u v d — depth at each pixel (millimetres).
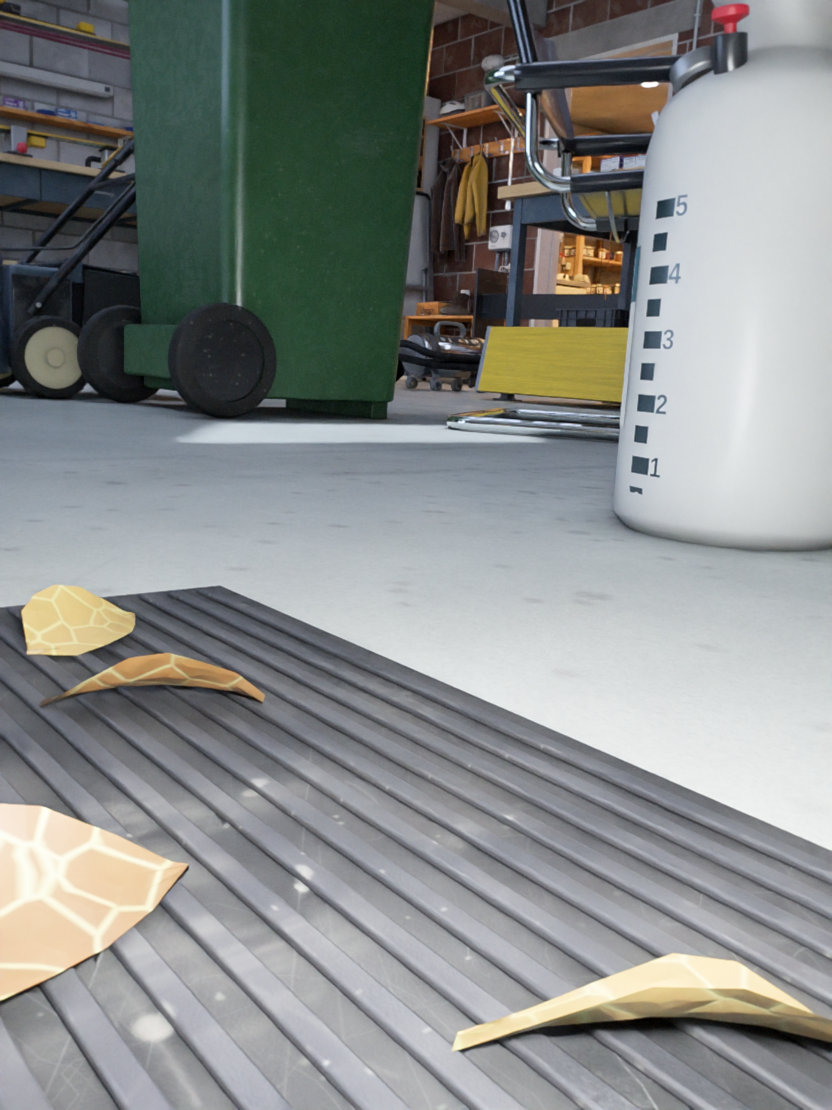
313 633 402
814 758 306
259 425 1648
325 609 455
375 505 797
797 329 652
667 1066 157
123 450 1115
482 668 379
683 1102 152
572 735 314
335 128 1808
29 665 342
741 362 661
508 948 186
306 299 1847
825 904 209
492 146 6886
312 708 309
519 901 203
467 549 626
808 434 666
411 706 316
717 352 667
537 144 1716
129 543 583
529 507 838
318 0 1735
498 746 286
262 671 350
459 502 844
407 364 4716
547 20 6444
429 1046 158
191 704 310
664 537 716
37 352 2040
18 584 468
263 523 680
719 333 665
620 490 749
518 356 3668
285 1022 162
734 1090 156
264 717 303
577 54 6270
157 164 1919
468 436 1674
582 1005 164
